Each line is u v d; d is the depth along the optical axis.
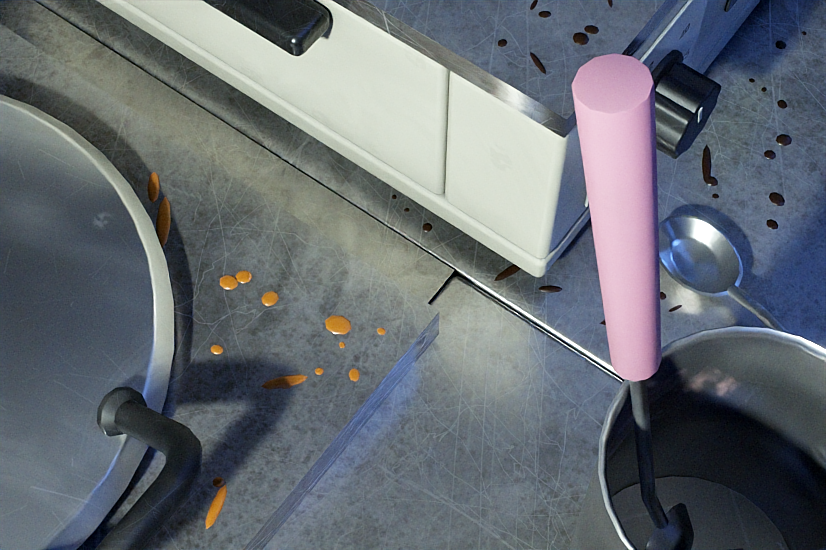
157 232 0.621
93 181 0.613
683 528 0.543
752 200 0.653
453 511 0.589
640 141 0.354
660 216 0.650
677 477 0.592
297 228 0.622
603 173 0.364
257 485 0.571
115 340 0.579
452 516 0.588
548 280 0.636
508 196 0.581
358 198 0.654
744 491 0.586
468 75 0.531
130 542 0.510
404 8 0.534
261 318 0.604
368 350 0.597
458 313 0.629
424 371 0.617
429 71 0.546
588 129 0.352
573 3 0.535
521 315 0.631
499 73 0.521
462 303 0.631
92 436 0.561
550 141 0.530
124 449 0.561
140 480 0.572
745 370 0.500
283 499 0.569
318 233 0.621
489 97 0.534
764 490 0.572
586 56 0.524
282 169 0.661
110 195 0.610
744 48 0.691
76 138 0.627
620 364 0.441
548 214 0.573
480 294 0.633
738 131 0.670
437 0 0.535
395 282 0.611
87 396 0.567
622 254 0.391
